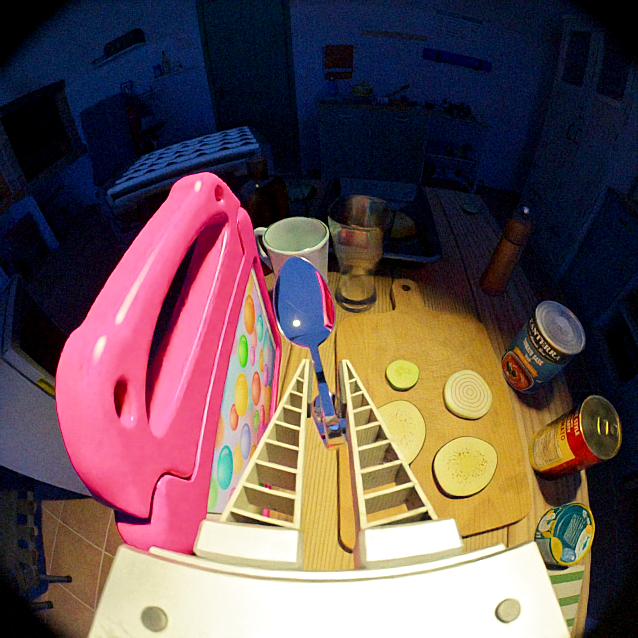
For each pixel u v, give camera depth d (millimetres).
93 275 1957
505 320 435
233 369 216
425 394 344
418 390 348
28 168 2006
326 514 274
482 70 1543
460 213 655
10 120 1416
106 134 1518
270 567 53
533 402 337
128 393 87
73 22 1038
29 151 1921
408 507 79
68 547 708
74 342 74
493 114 1899
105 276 1928
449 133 2177
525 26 1093
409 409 324
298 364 401
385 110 1817
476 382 339
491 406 325
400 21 1411
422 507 71
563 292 1617
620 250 1009
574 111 1089
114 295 91
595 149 1014
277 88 2054
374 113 1853
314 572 52
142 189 1212
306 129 2379
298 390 130
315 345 163
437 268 519
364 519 66
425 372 364
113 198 1234
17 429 501
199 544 54
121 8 1124
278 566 52
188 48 1665
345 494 274
